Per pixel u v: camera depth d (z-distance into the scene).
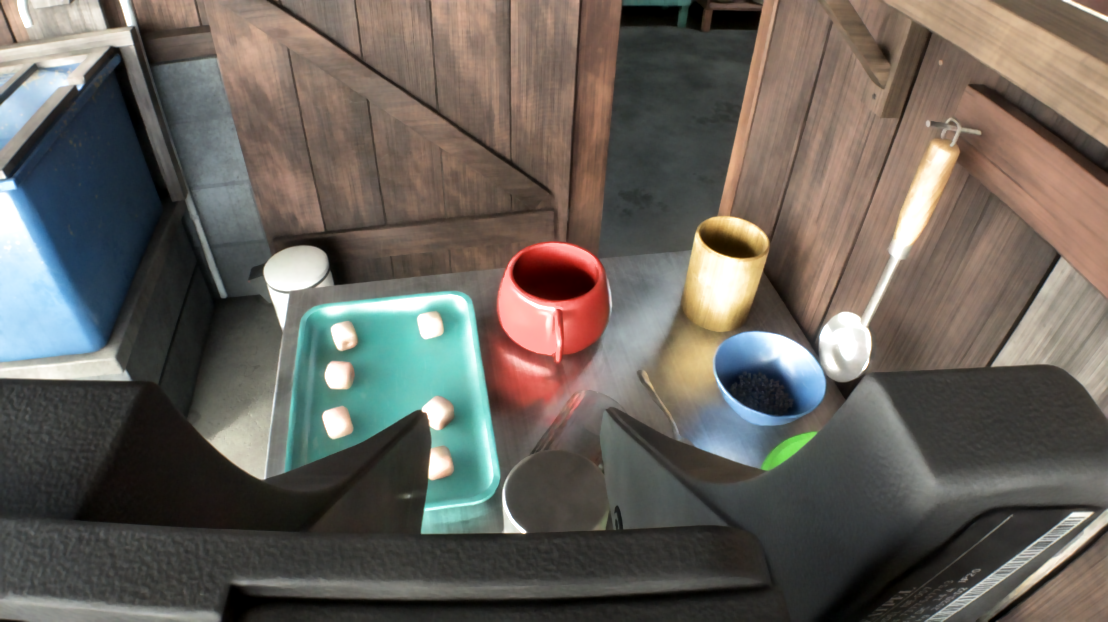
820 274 0.688
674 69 3.365
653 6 4.154
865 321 0.527
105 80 1.275
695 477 0.088
